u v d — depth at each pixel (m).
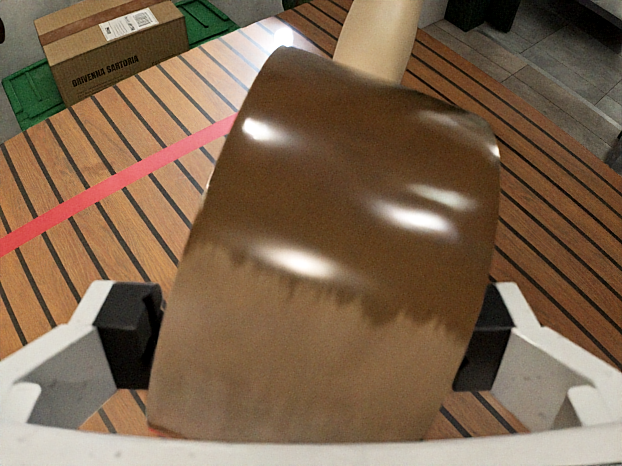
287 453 0.056
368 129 0.088
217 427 0.089
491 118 0.779
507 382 0.092
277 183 0.080
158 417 0.091
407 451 0.056
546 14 2.497
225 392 0.083
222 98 0.776
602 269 0.621
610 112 2.040
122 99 0.770
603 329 0.570
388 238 0.080
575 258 0.630
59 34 0.933
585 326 0.572
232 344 0.079
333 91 0.093
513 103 0.805
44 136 0.720
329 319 0.079
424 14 2.231
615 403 0.069
